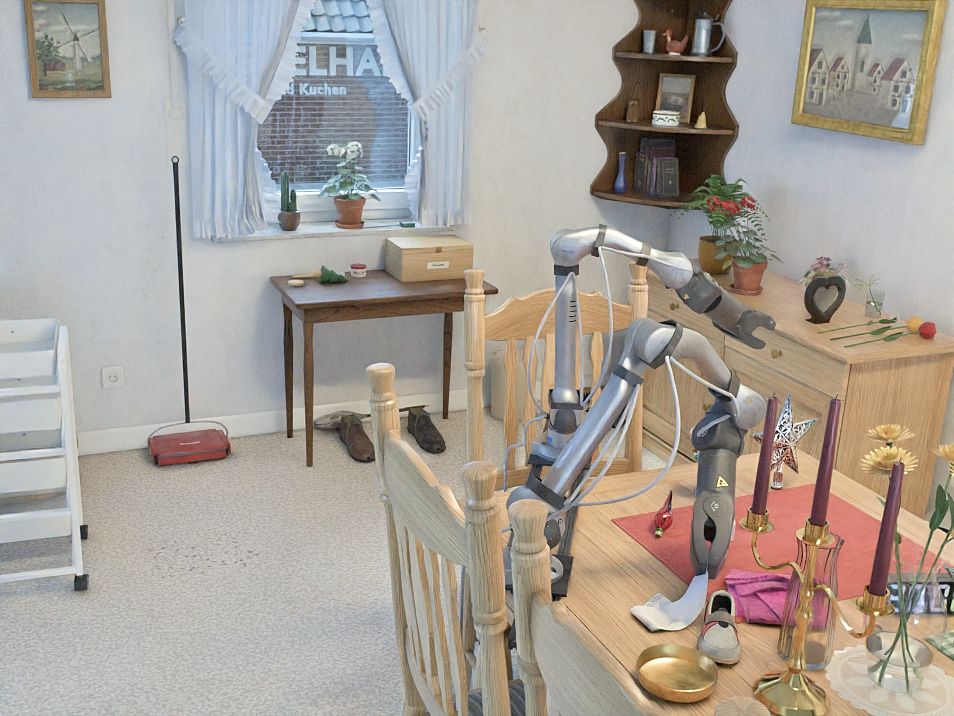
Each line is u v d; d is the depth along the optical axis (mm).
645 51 4491
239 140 3952
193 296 4137
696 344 1784
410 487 1578
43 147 3768
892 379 3373
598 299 2570
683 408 4102
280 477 4011
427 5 4110
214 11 3780
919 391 3438
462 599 1887
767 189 4262
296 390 4423
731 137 4412
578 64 4490
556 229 4684
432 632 1673
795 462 2264
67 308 3964
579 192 4674
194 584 3263
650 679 1598
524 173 4541
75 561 3152
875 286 3779
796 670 1546
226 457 4165
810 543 1473
